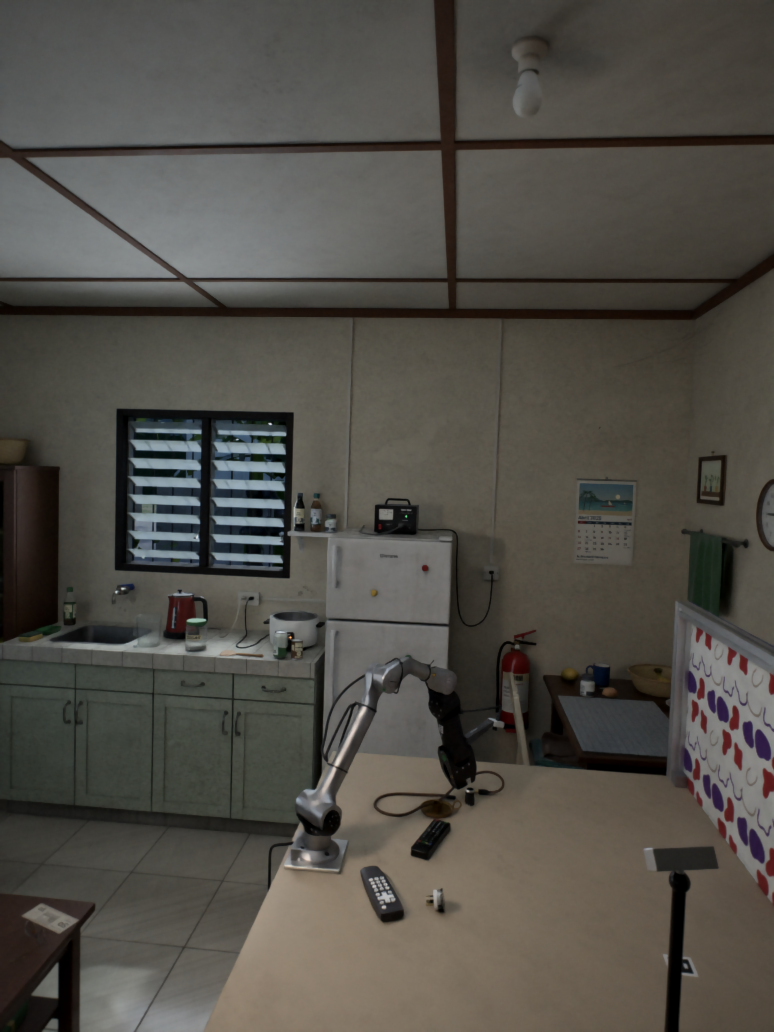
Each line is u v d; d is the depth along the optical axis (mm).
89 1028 2079
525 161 1850
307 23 1309
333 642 2941
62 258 2850
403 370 3557
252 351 3635
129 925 2551
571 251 2566
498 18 1278
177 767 3198
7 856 2974
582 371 3464
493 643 3574
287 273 2965
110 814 3289
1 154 1888
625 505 3466
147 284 3214
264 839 3176
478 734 1919
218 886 2807
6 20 1328
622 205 2125
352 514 3620
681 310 3381
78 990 2007
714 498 3043
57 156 1890
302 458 3634
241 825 3223
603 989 1235
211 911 2647
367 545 2966
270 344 3623
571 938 1370
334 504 3627
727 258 2591
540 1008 1186
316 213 2268
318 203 2183
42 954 1807
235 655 3174
